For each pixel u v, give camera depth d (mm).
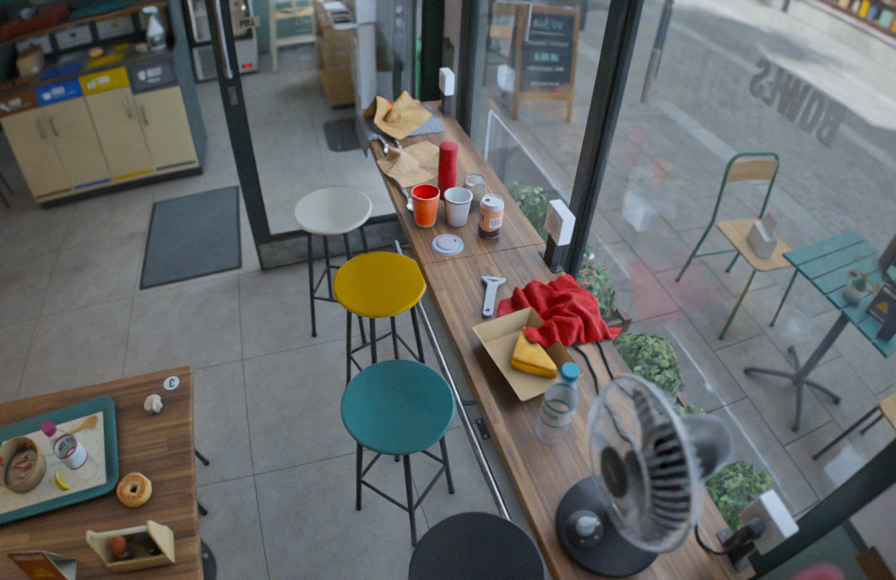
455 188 1502
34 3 2494
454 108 2238
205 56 4400
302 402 2168
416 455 2034
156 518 1047
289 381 2238
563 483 977
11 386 2044
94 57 2707
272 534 1750
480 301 1313
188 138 3106
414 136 1899
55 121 2649
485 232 1467
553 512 934
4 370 2102
